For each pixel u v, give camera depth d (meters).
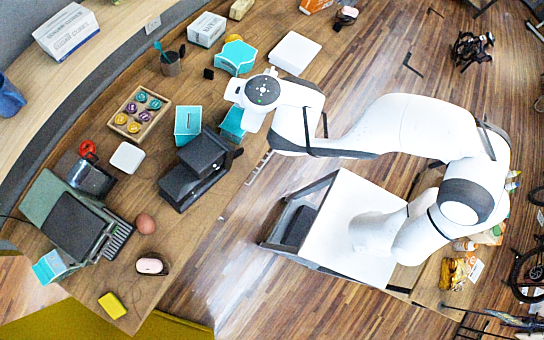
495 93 2.743
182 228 0.894
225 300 1.674
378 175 2.092
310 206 1.703
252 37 1.131
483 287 2.051
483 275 2.080
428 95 2.427
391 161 2.146
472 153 0.378
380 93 2.299
